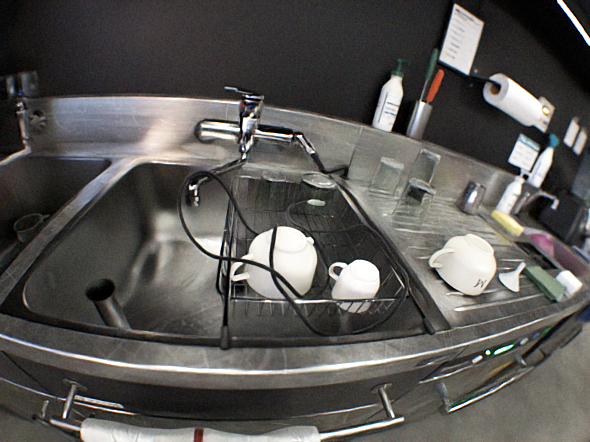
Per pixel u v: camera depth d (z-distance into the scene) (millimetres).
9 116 400
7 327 145
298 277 311
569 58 509
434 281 352
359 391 282
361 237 471
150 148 554
